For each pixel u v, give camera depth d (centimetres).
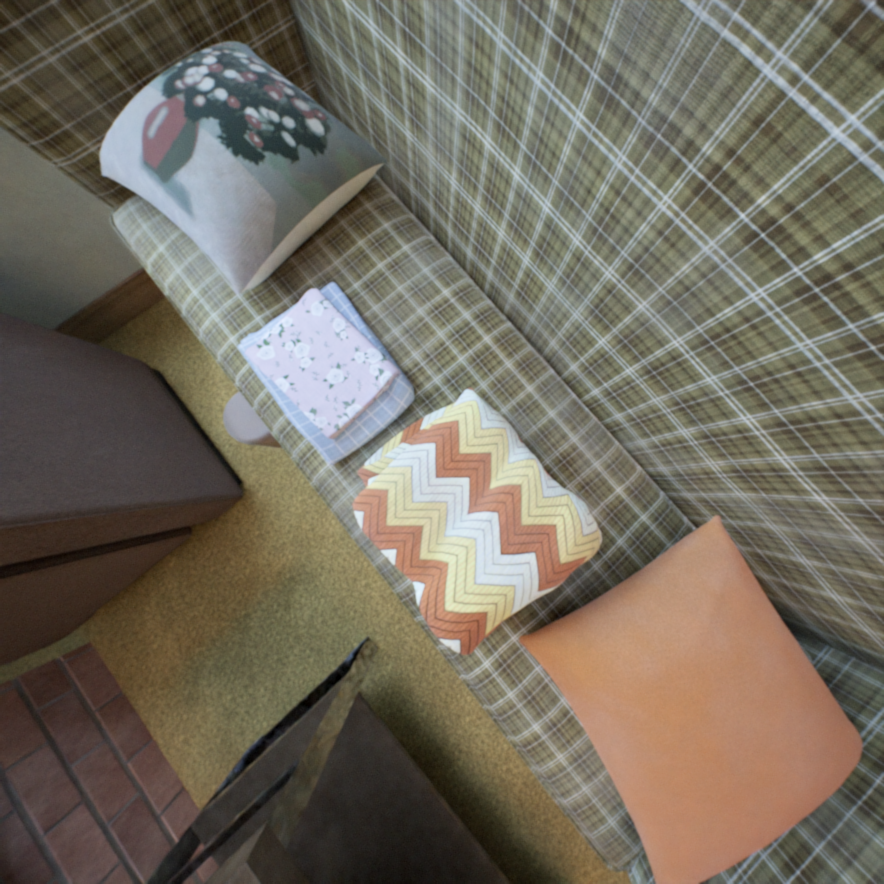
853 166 14.0
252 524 79.3
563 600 36.6
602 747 27.8
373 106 38.9
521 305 41.6
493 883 55.9
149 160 32.5
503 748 73.2
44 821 54.6
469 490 27.9
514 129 26.3
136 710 73.6
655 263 23.9
